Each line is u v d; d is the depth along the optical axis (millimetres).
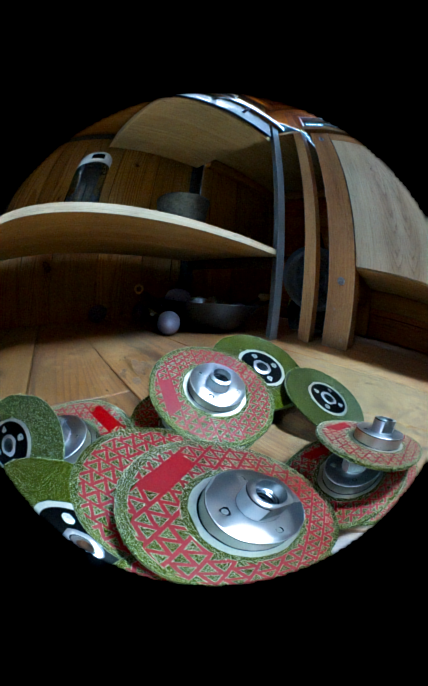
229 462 107
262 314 1386
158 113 299
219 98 243
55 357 314
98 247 534
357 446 102
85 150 431
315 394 211
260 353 260
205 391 174
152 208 753
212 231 409
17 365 242
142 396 239
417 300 606
